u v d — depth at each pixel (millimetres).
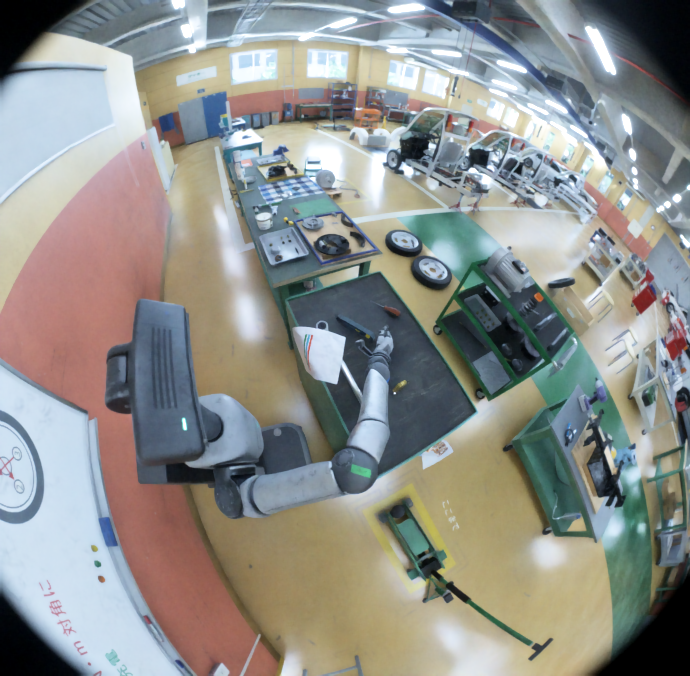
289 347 1941
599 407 1736
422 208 3383
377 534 1248
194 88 4447
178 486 1166
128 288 1387
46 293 511
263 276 2347
